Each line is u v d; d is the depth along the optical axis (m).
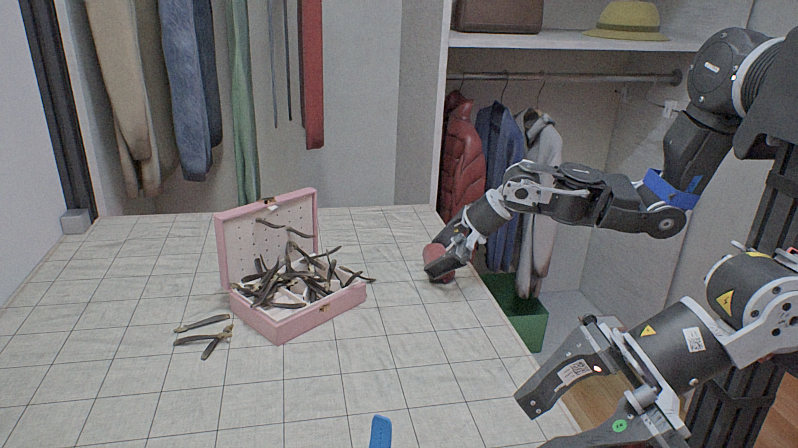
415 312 0.798
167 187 1.795
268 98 1.743
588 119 2.012
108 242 0.965
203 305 0.793
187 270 0.885
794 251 0.416
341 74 1.759
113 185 1.383
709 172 0.744
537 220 1.610
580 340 0.452
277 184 1.869
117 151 1.429
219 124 1.587
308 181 1.888
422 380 0.662
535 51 1.861
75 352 0.684
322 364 0.682
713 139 0.713
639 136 1.896
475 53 1.821
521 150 1.505
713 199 1.670
